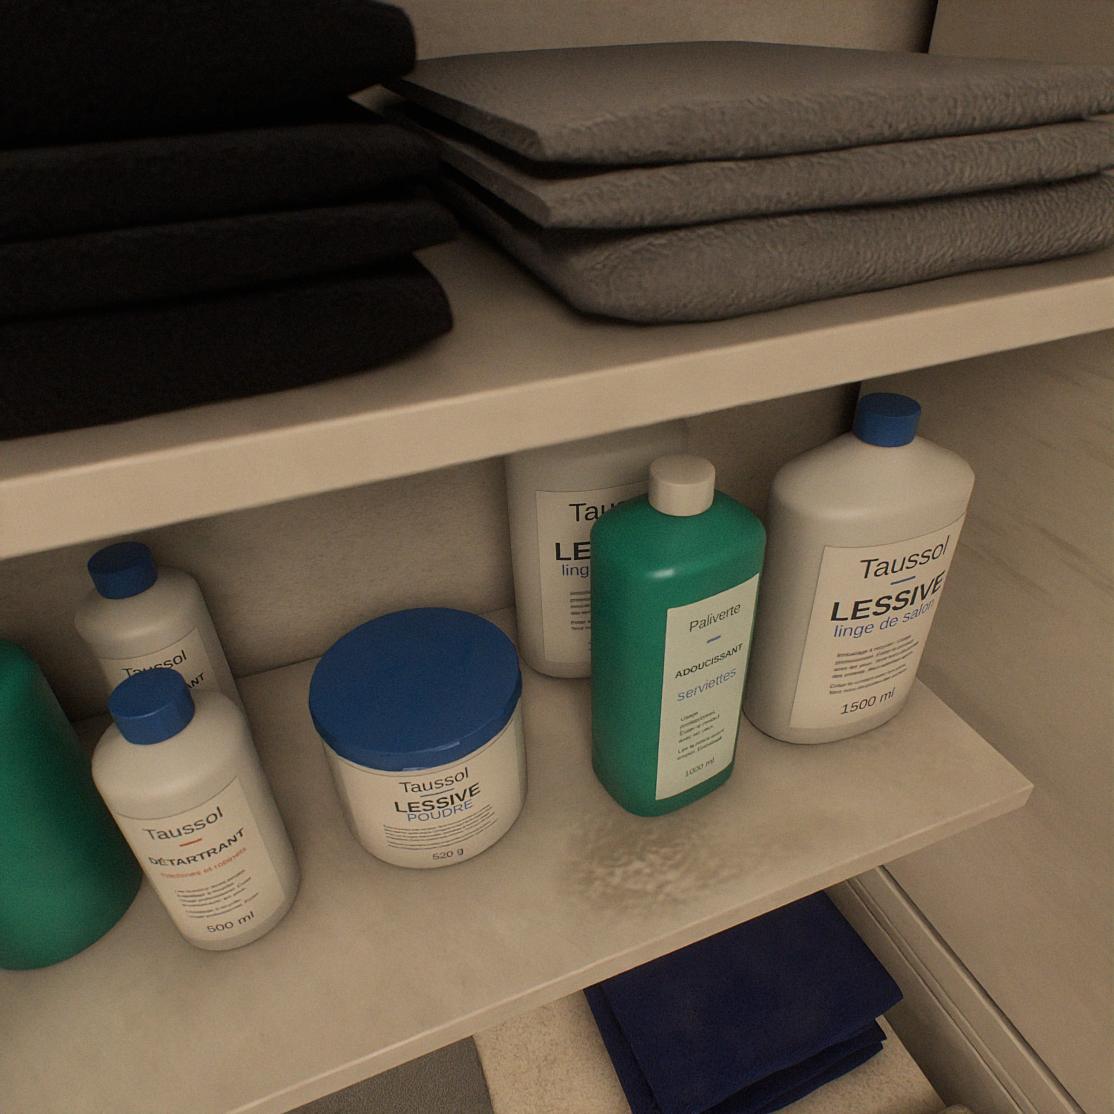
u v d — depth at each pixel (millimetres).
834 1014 696
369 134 209
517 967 440
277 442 216
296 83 196
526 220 296
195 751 385
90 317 202
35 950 435
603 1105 734
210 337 210
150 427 219
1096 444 485
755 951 743
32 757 392
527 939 453
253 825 420
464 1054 768
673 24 498
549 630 593
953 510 470
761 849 495
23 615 549
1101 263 314
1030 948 637
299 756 568
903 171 250
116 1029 420
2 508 200
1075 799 562
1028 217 289
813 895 792
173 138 196
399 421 226
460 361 251
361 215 206
